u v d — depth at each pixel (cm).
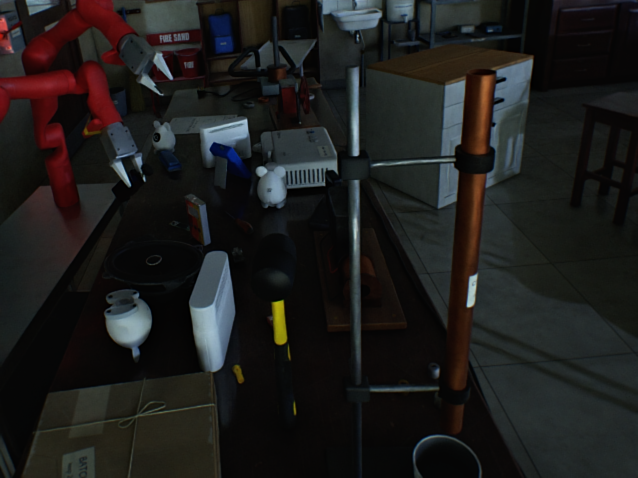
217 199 154.5
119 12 526.3
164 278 106.3
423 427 78.5
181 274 107.0
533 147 373.1
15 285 157.9
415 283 109.9
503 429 172.7
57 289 157.3
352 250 54.2
